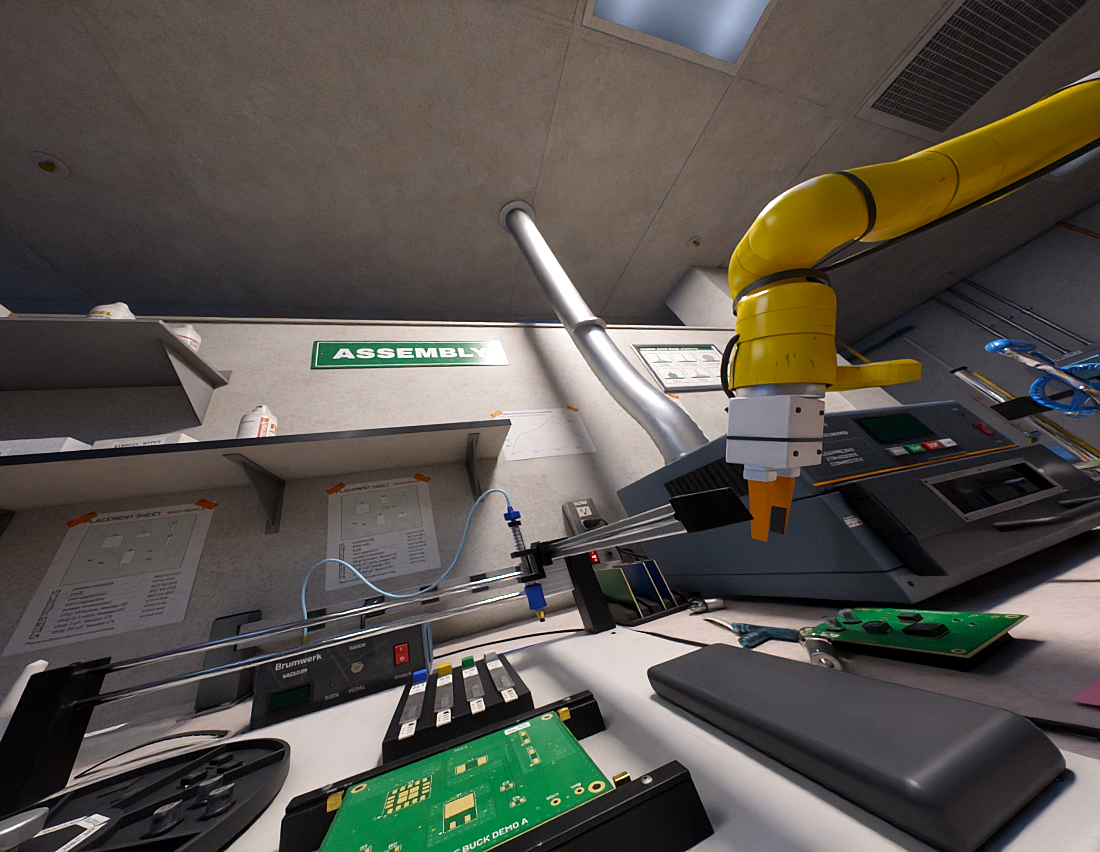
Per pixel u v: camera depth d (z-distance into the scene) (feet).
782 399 0.834
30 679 0.887
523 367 3.809
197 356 2.529
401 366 3.418
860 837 0.307
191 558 2.044
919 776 0.302
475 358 3.722
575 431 3.340
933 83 4.138
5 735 0.822
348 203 4.083
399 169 3.861
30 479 1.720
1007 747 0.323
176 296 4.745
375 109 3.343
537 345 4.125
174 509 2.194
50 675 0.899
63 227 3.726
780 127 4.278
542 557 1.141
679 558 1.720
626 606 1.510
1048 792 0.311
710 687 0.545
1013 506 1.089
